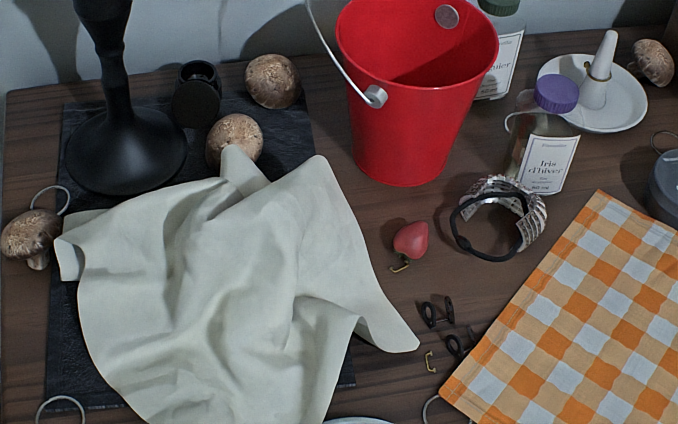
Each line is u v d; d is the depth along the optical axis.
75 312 0.588
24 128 0.700
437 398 0.571
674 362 0.596
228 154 0.615
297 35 0.790
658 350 0.601
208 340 0.573
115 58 0.600
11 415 0.540
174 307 0.562
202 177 0.673
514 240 0.659
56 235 0.596
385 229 0.658
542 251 0.655
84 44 0.740
